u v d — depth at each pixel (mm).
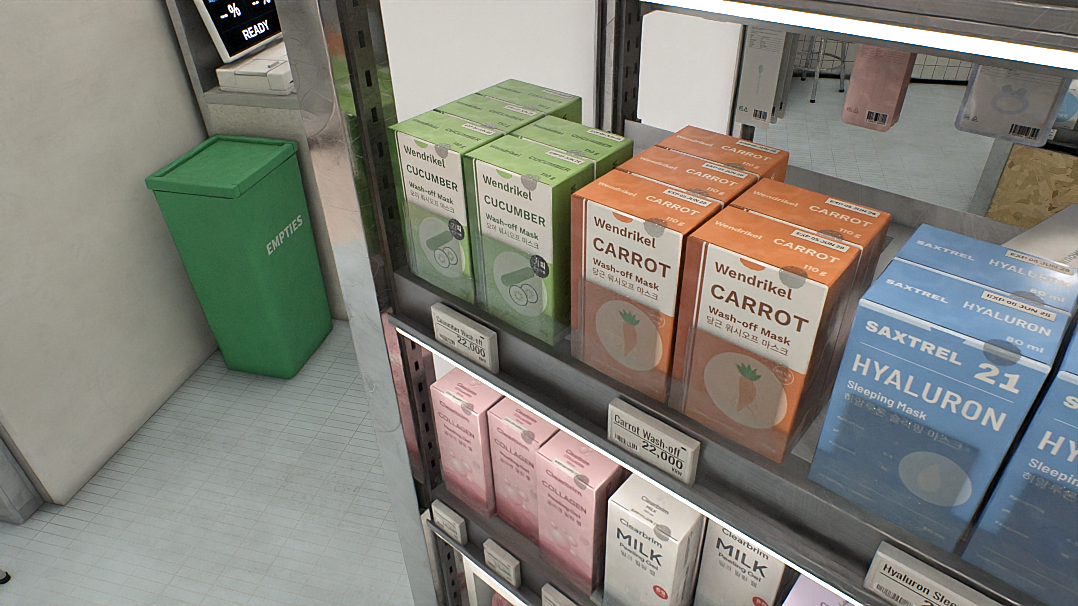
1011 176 2537
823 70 3769
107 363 1823
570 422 539
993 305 351
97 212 1735
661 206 444
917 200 669
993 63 614
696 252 414
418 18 601
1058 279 367
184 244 1873
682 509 596
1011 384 327
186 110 1981
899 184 3033
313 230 2152
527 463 690
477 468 747
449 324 599
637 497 607
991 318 342
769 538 450
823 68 3768
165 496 1764
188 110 1989
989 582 380
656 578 614
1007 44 250
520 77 727
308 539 1650
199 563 1606
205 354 2189
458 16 634
